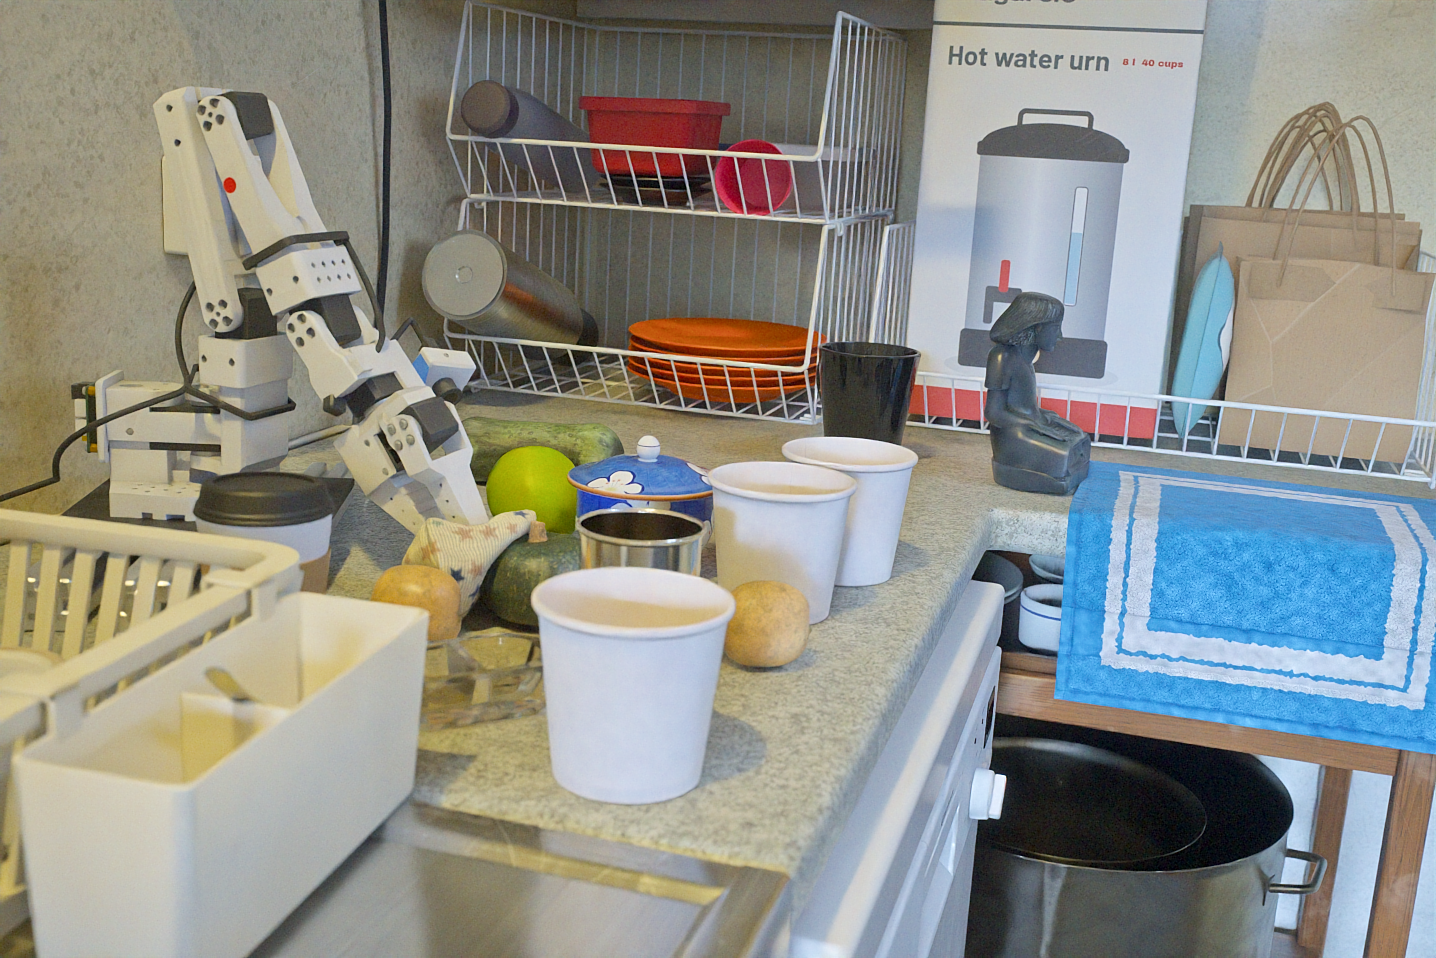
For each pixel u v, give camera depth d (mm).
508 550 856
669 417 1517
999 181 1450
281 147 913
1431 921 1750
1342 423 1418
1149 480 1332
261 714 557
